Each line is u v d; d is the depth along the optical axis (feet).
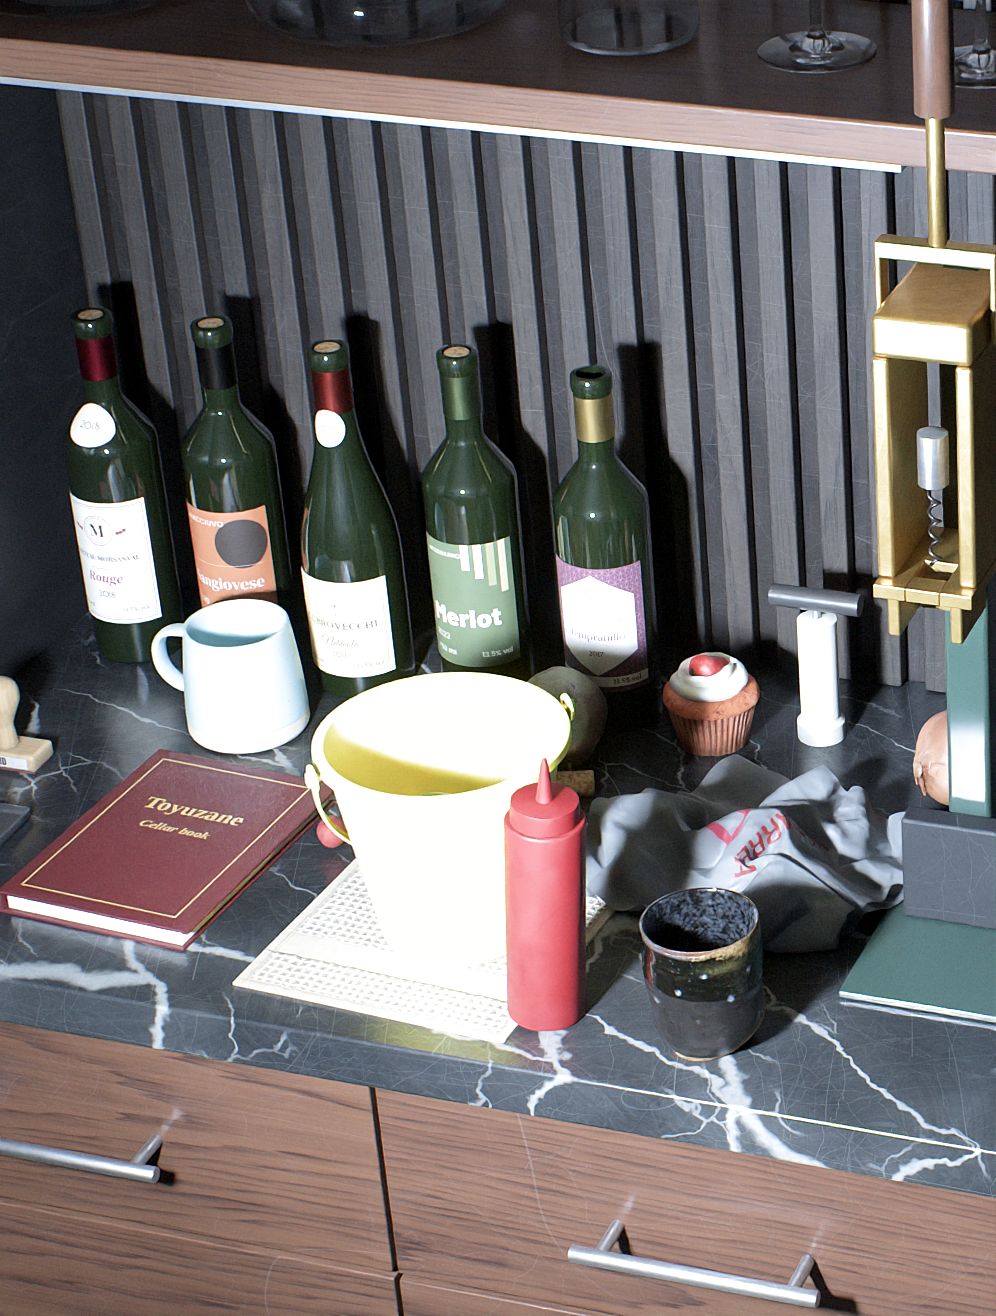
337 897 8.278
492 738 8.178
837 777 8.747
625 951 8.077
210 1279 8.339
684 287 8.740
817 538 9.046
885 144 7.505
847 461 8.876
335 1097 7.920
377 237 8.923
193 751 8.899
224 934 8.160
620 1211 7.835
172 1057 8.010
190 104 8.953
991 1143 7.421
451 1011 7.860
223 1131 8.080
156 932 8.116
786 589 8.732
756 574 9.157
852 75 7.746
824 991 7.925
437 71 7.803
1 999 8.042
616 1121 7.669
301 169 8.952
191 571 9.639
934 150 7.056
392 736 8.132
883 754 8.843
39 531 9.285
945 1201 7.538
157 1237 8.321
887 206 8.459
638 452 9.014
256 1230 8.210
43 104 9.021
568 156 8.643
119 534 9.101
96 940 8.144
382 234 8.916
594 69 7.802
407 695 8.123
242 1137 8.071
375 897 7.970
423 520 9.387
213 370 8.874
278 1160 8.074
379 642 9.052
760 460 8.979
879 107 7.566
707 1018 7.584
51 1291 8.527
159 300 9.227
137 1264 8.388
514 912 7.646
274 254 9.042
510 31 8.035
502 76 7.769
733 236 8.635
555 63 7.840
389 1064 7.784
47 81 8.078
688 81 7.725
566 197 8.702
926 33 6.908
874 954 8.019
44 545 9.319
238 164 8.977
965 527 7.341
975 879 8.040
